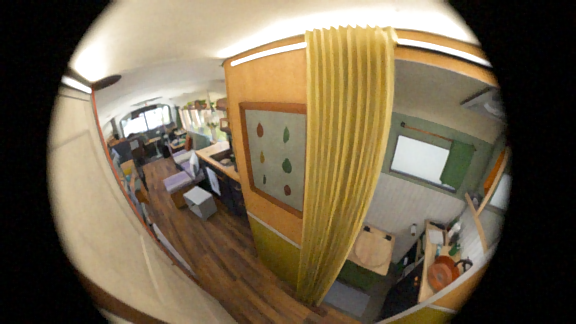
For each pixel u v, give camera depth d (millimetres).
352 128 368
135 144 3619
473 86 249
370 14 202
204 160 2168
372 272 990
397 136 993
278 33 390
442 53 164
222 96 2271
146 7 108
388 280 1142
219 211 2359
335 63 303
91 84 239
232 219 2208
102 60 172
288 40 440
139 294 172
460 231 608
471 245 406
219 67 849
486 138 420
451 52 149
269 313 1038
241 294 1215
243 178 1011
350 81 292
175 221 2096
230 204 2109
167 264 571
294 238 885
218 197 2375
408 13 140
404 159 1030
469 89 289
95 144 280
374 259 1025
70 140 134
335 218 524
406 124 895
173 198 2201
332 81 316
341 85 308
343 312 966
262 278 1395
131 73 408
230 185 1854
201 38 348
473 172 559
